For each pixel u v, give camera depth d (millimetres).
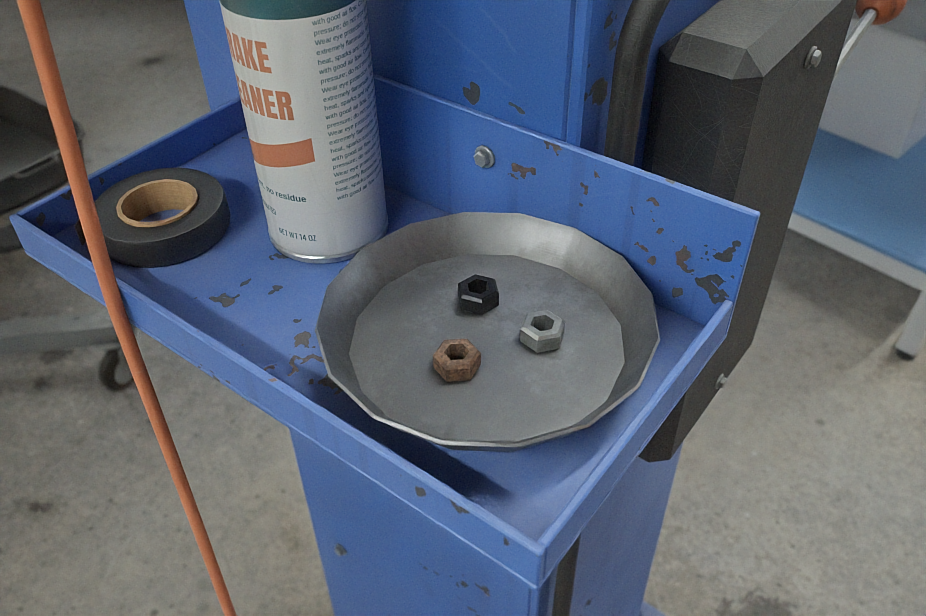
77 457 1621
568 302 395
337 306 378
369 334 381
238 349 392
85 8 3249
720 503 1517
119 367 1703
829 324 1859
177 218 440
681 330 397
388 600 898
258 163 412
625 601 1036
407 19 414
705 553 1442
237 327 404
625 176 378
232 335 400
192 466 1600
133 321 409
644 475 820
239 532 1490
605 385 355
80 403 1725
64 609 1386
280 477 1577
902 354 1770
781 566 1421
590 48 361
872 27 1831
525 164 412
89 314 1673
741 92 401
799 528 1475
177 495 1551
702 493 1533
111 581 1423
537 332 366
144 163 490
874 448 1602
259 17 350
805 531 1470
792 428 1642
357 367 366
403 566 817
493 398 351
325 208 415
